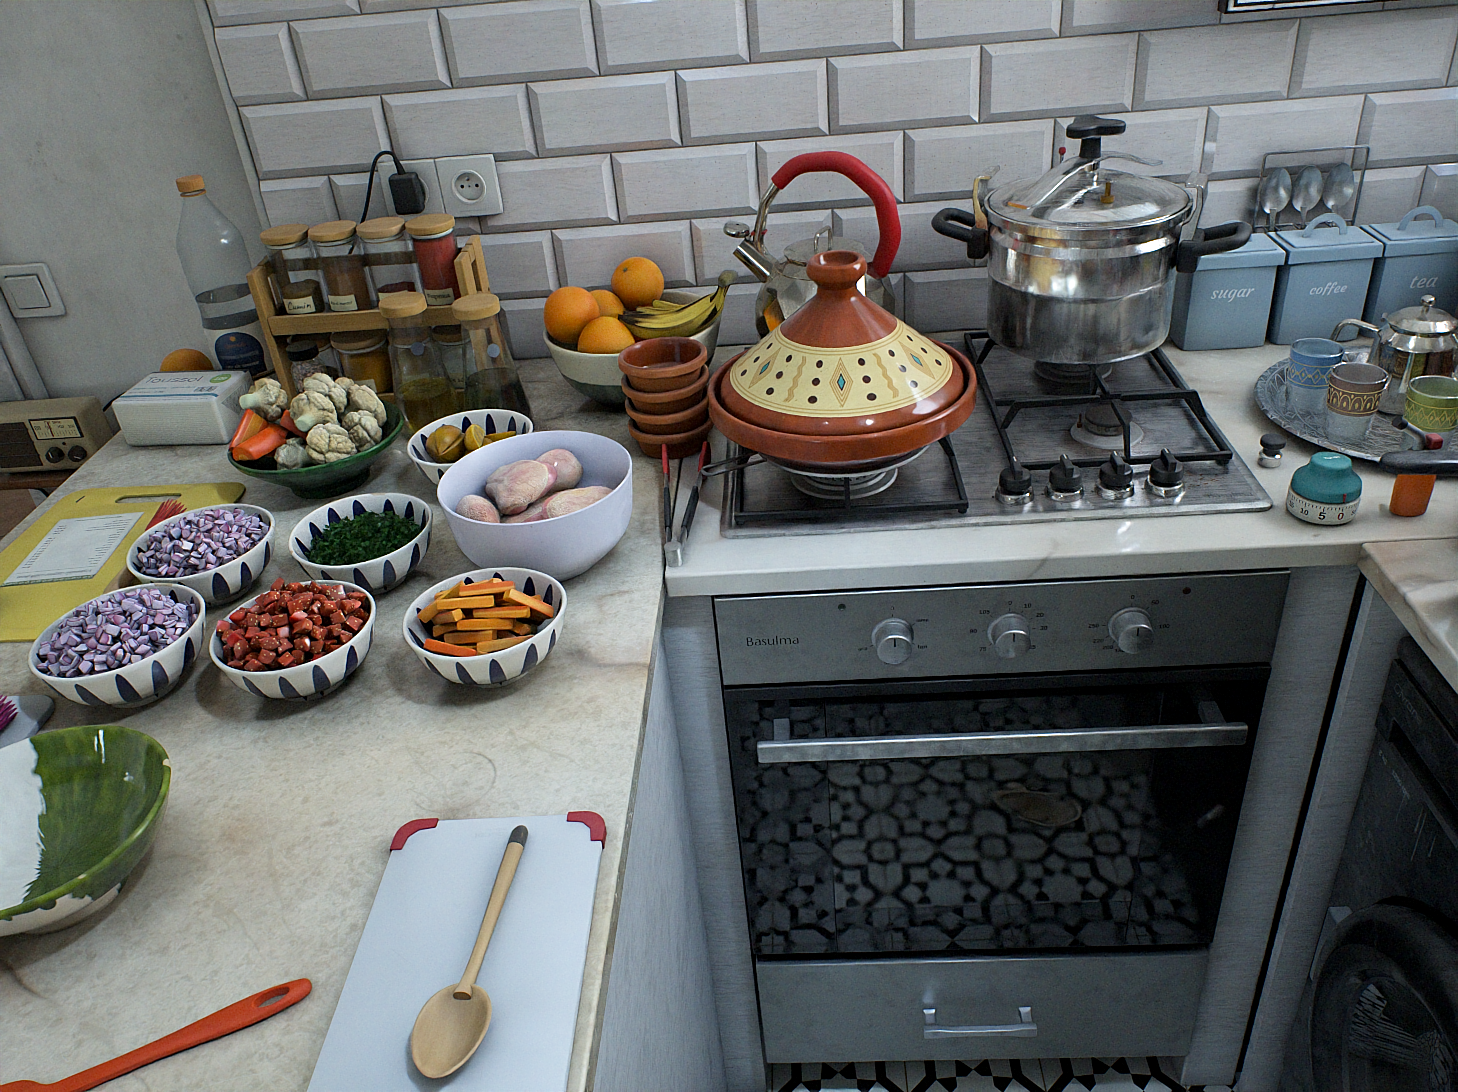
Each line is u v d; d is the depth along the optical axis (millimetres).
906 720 1288
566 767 960
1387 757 1220
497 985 769
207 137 1618
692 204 1609
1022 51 1489
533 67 1520
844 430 1163
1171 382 1471
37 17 1541
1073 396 1428
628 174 1590
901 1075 1716
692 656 1278
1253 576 1170
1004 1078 1698
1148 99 1514
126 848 813
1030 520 1221
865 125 1546
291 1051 750
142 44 1555
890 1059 1620
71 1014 790
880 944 1492
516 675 1027
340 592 1077
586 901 824
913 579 1188
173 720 1059
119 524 1383
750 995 1592
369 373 1599
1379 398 1278
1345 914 1309
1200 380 1482
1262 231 1605
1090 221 1331
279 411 1402
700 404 1388
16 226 1697
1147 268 1355
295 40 1517
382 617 1174
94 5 1531
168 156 1634
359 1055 733
